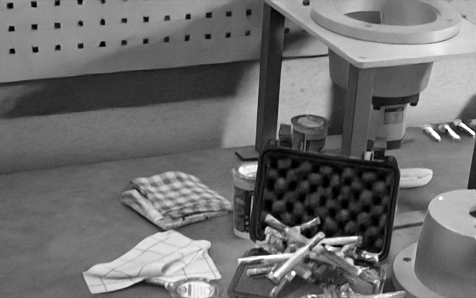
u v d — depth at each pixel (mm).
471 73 2431
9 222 1909
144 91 2122
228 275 1821
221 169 2150
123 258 1834
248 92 2219
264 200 1745
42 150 2089
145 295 1749
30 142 2072
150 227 1934
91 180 2066
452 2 2295
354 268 1667
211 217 1983
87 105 2086
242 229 1919
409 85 1984
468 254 1738
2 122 2031
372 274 1701
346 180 1731
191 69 2143
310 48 2203
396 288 1823
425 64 1980
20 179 2047
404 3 2066
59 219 1932
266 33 2089
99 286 1756
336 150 2262
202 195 1994
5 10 1913
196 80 2158
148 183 1996
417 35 1896
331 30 1923
